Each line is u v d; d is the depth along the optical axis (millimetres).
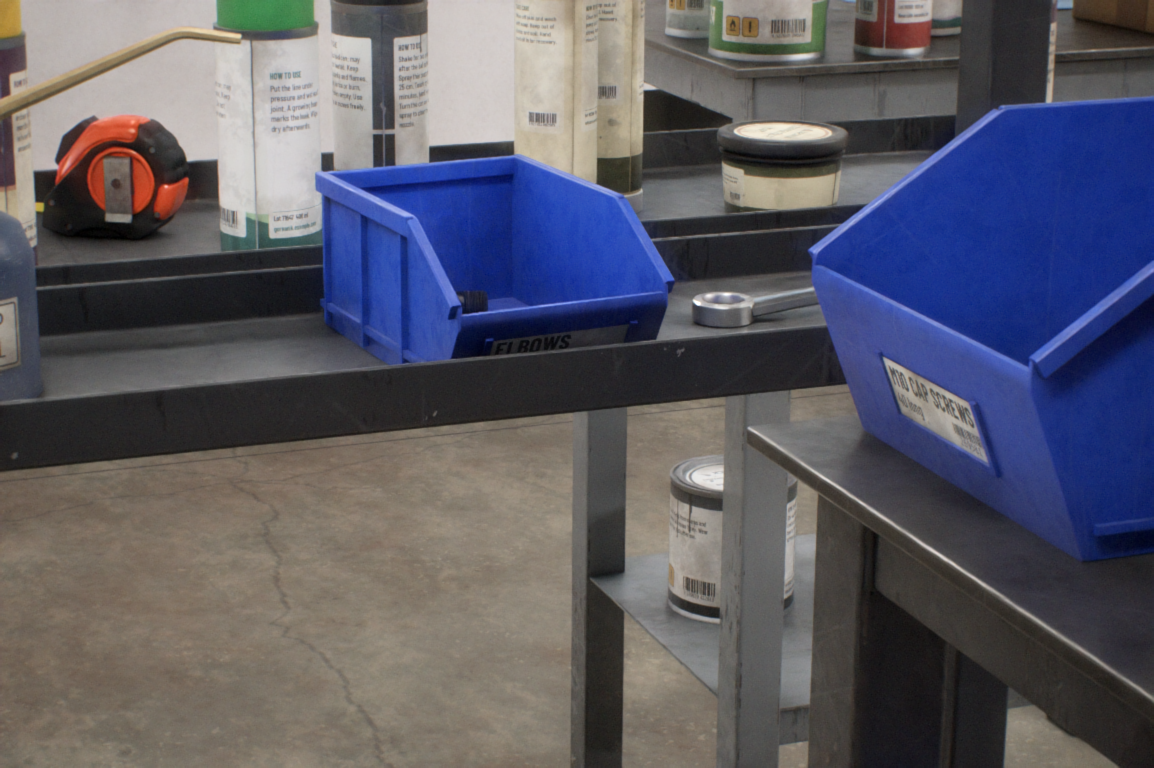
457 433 4292
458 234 1422
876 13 2274
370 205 1303
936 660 1134
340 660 3300
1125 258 1170
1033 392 942
